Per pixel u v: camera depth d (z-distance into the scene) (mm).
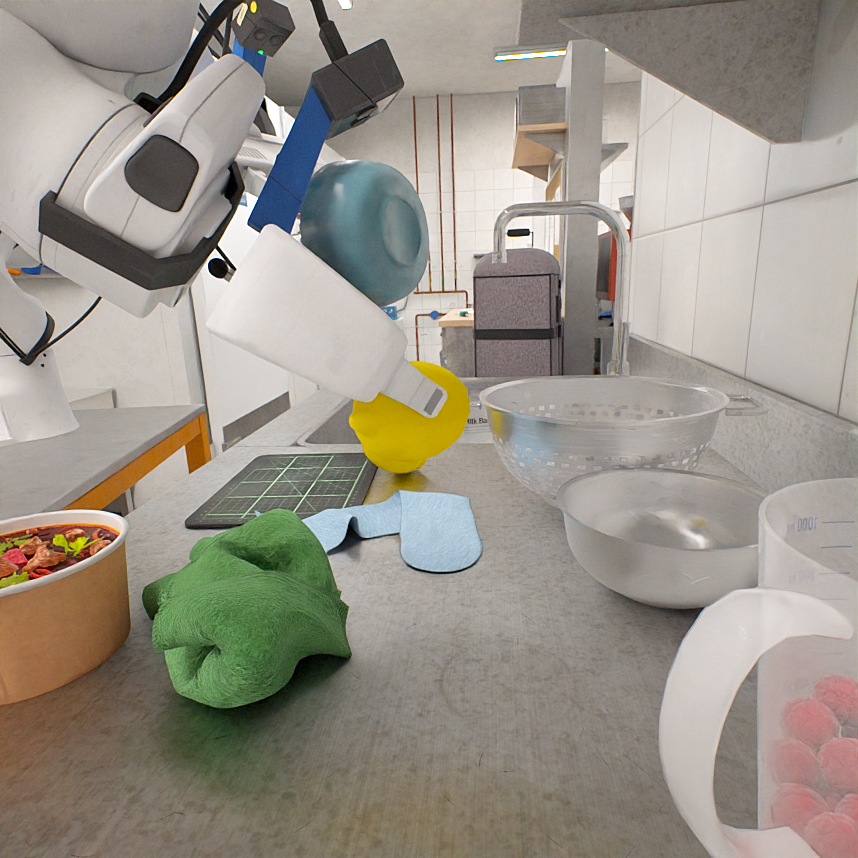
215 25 304
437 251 6391
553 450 530
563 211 987
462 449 825
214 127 228
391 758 299
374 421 323
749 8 569
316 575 400
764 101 587
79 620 364
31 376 979
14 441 967
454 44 4701
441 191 6232
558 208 985
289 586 371
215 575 368
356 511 602
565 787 279
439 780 285
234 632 312
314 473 733
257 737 316
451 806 271
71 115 247
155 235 255
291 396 4328
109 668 379
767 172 668
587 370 2563
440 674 360
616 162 5999
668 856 246
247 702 322
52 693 359
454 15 4190
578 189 2383
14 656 344
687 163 937
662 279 1073
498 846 252
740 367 739
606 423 496
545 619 413
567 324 2522
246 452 849
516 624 408
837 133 536
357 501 635
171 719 332
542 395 720
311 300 234
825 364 553
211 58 591
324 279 234
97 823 271
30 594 339
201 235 277
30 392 980
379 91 296
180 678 358
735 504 469
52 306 2840
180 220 252
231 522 592
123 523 413
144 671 374
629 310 1332
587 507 498
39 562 374
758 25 572
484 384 1334
